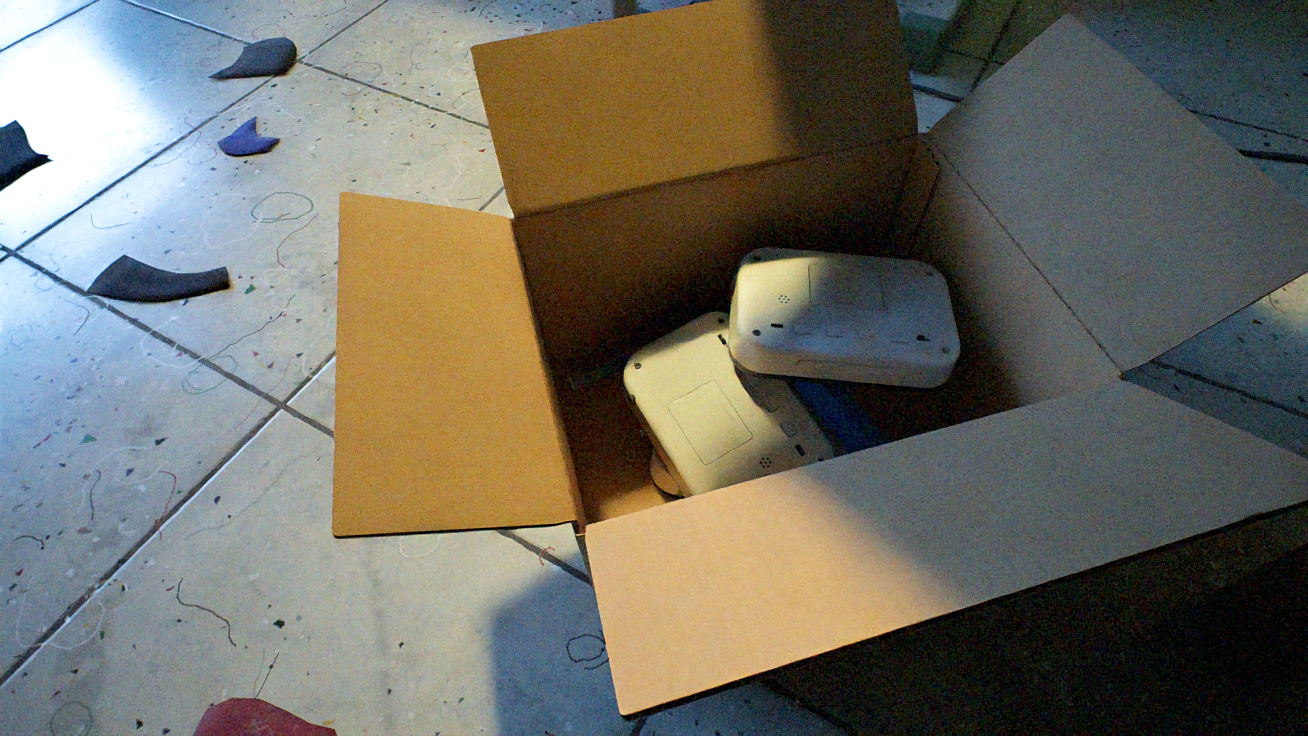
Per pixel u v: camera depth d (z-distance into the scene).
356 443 0.324
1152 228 0.397
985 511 0.304
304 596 0.519
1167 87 0.845
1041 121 0.458
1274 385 0.598
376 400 0.343
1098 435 0.341
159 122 0.869
